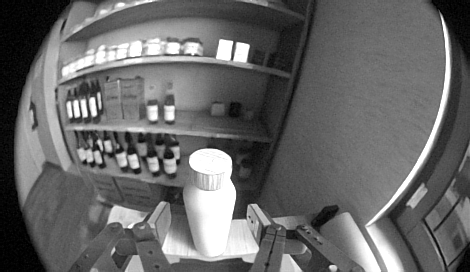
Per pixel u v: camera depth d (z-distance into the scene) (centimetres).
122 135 85.8
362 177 28.5
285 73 56.5
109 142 74.6
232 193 16.2
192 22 56.5
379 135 24.3
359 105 30.0
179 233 25.9
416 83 12.8
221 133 68.7
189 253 22.8
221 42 47.5
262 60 63.5
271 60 63.6
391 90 19.8
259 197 103.0
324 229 27.3
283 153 72.9
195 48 46.6
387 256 16.7
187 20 55.0
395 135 20.0
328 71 40.8
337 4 27.0
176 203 104.6
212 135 68.0
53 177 61.3
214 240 18.6
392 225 24.6
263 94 90.8
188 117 78.2
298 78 60.7
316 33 43.7
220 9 45.0
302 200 53.0
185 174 89.4
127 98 55.0
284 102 63.9
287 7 42.0
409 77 14.2
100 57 33.4
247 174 91.5
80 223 57.1
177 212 102.1
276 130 71.7
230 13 49.9
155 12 38.3
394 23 11.5
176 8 39.2
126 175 73.0
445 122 10.9
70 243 34.4
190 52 46.7
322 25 38.8
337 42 33.8
